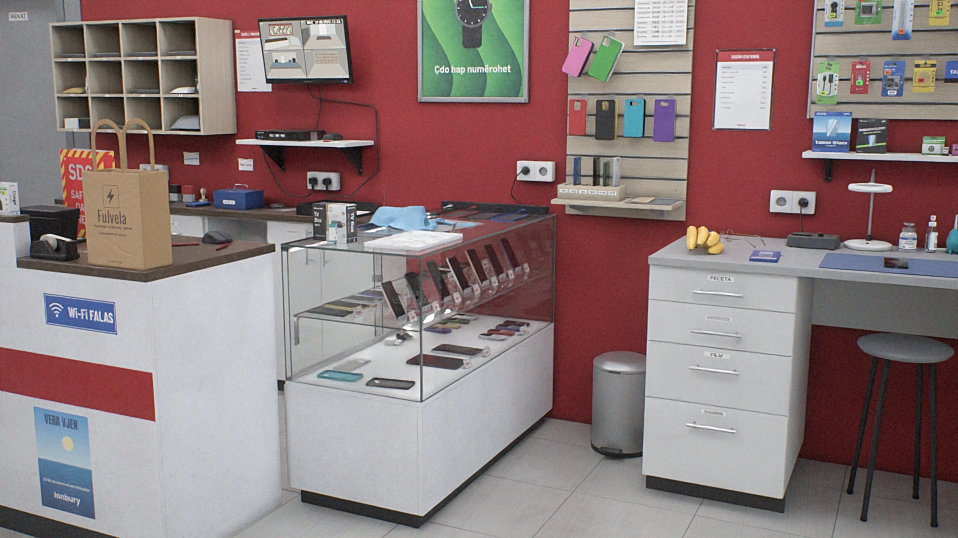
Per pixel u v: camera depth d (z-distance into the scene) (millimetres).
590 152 3935
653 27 3706
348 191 4515
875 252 3351
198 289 2863
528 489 3477
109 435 2838
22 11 5397
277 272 4430
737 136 3685
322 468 3266
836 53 3463
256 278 3113
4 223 2885
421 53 4208
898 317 3509
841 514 3277
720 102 3687
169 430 2798
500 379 3626
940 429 3540
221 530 3055
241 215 4442
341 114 4460
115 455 2841
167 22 4583
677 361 3289
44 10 5321
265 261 3149
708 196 3772
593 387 3844
